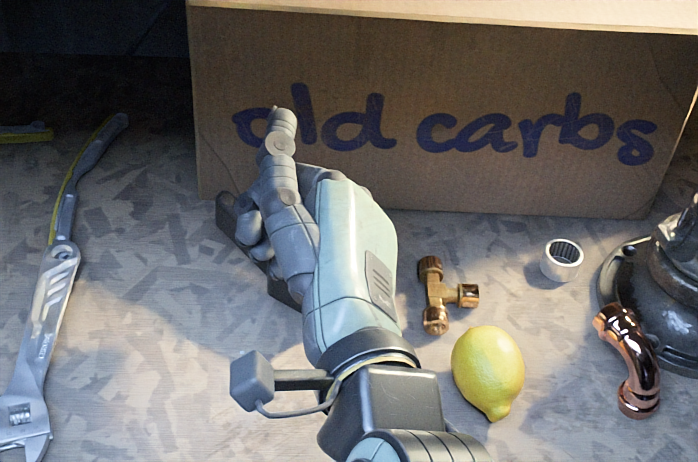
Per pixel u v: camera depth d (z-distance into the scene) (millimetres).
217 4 685
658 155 780
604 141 769
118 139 876
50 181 831
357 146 772
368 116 750
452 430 545
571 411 688
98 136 863
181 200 823
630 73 722
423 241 804
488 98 737
